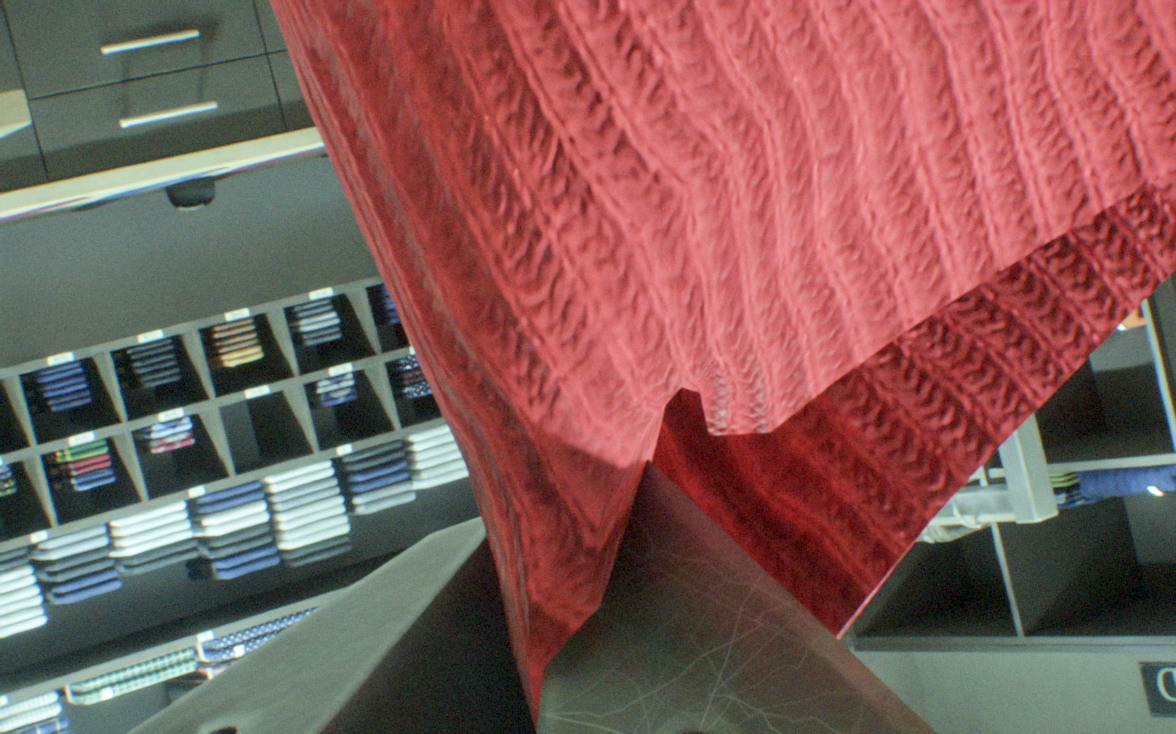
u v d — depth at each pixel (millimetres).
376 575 114
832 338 112
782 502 126
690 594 106
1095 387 5893
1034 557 5762
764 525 126
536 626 106
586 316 103
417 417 5815
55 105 5094
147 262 5664
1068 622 5800
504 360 103
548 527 106
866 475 125
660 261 103
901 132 108
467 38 100
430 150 102
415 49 101
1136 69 110
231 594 5707
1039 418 5800
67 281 5566
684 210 103
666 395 107
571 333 103
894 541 125
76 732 5501
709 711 100
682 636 104
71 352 5174
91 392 5314
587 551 107
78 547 5177
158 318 5667
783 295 108
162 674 5238
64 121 5102
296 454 5507
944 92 108
